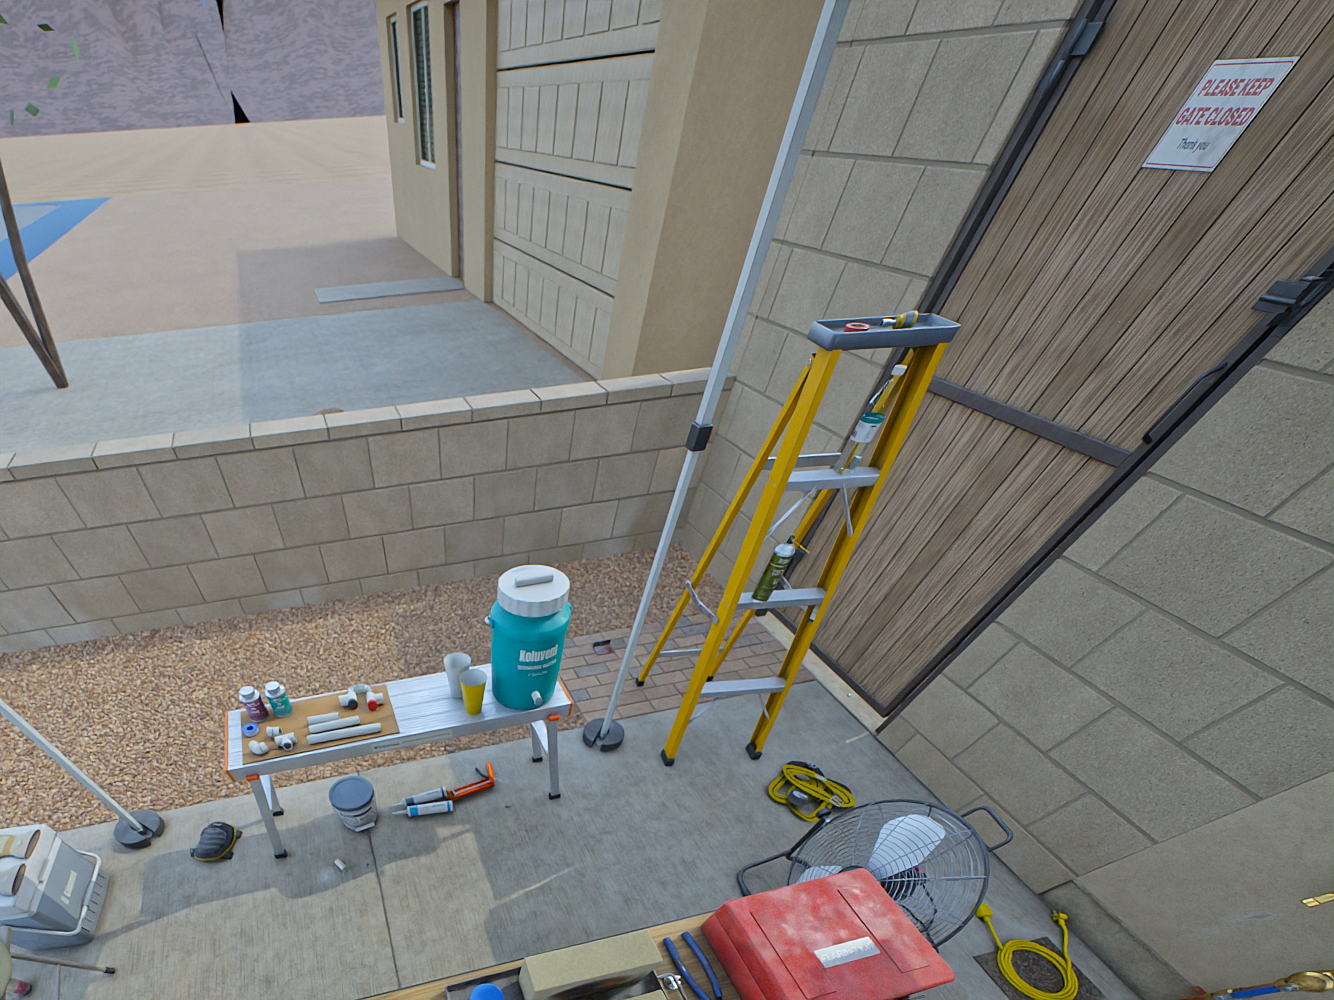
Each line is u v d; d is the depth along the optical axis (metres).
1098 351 1.307
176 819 1.973
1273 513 1.101
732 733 2.140
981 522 1.625
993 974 1.537
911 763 1.988
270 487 2.283
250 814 1.975
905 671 1.964
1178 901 1.374
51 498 2.127
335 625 2.664
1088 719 1.463
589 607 2.684
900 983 0.672
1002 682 1.641
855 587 2.078
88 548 2.313
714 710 2.221
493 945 1.642
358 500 2.414
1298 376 1.036
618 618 2.625
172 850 1.891
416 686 1.569
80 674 2.503
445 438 2.286
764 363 2.199
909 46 1.495
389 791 2.019
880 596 1.988
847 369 1.875
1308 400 1.031
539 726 1.820
